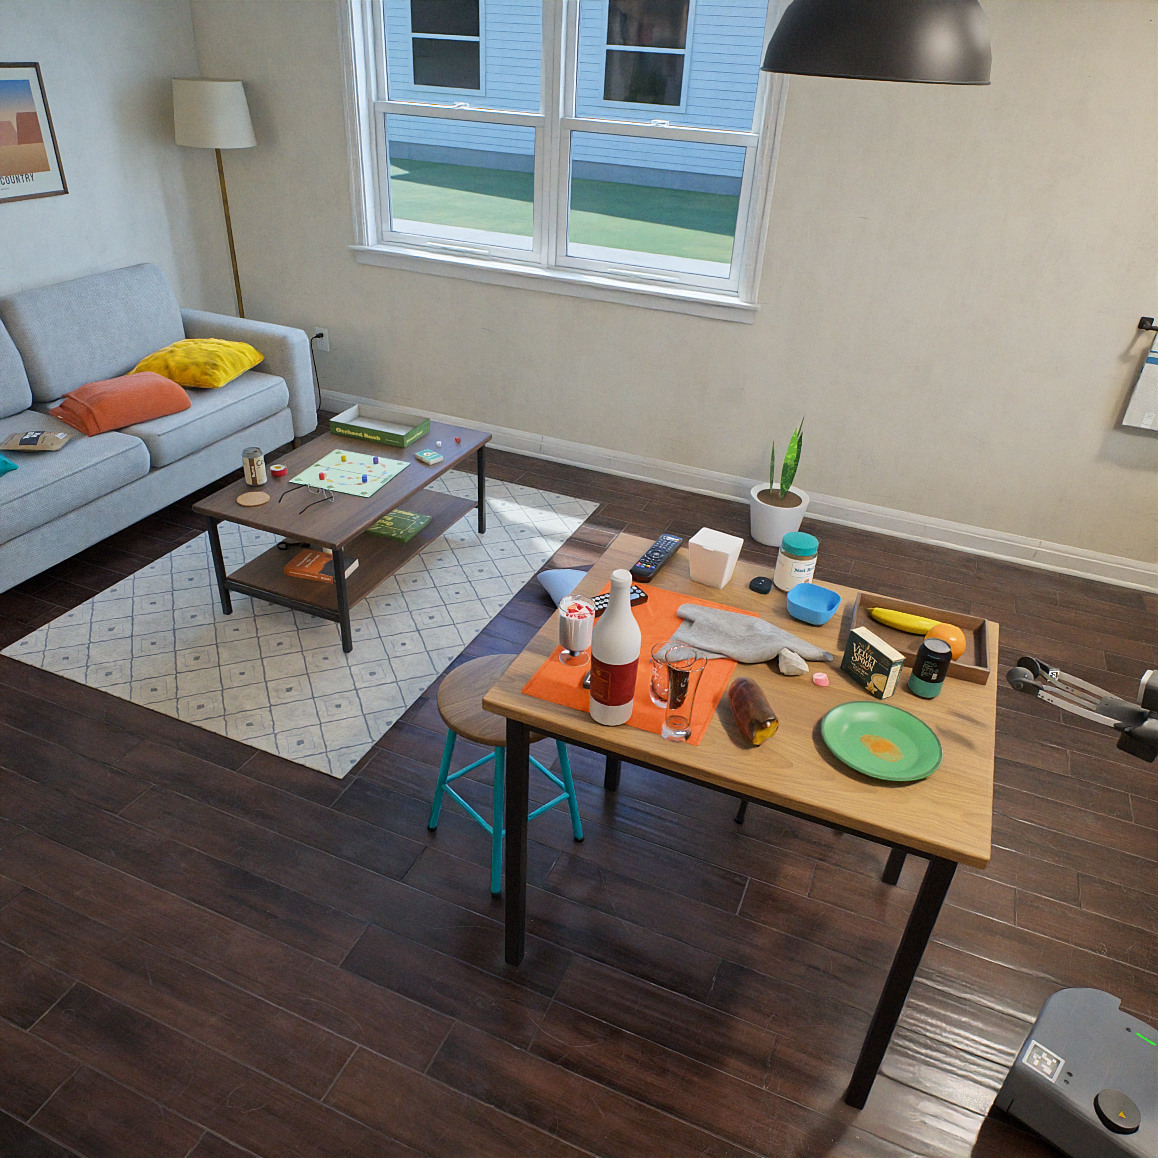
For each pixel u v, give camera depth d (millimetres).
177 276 4300
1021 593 3490
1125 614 3395
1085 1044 1730
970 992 1994
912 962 1526
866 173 3275
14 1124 1662
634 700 1603
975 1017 1943
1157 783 2604
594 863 2252
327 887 2150
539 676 1649
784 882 2230
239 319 3997
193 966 1955
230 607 3076
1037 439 3470
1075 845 2383
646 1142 1690
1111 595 3511
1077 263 3151
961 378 3474
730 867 2262
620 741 1511
